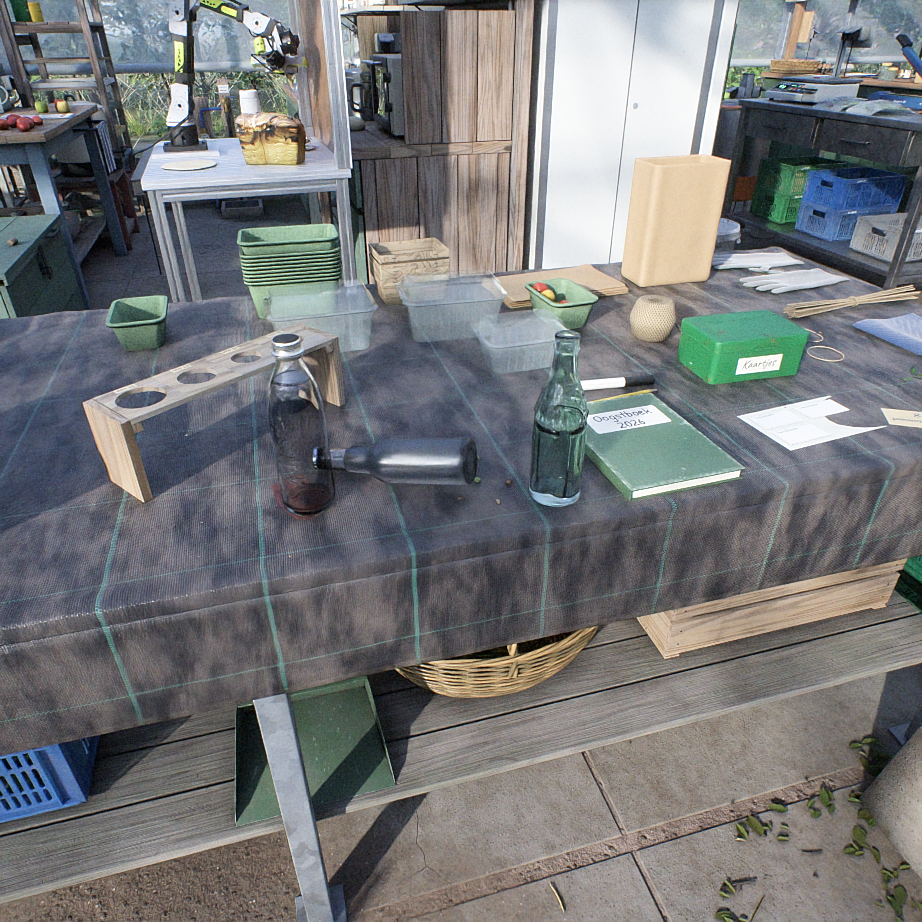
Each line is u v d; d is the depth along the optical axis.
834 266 4.219
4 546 0.733
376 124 2.986
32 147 3.015
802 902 1.153
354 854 1.225
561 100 2.482
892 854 1.219
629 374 1.086
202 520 0.769
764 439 0.912
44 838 1.003
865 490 0.863
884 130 3.256
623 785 1.334
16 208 3.628
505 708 1.189
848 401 1.001
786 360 1.060
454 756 1.111
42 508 0.791
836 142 3.531
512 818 1.280
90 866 0.969
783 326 1.068
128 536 0.746
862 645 1.304
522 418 0.965
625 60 2.470
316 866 1.025
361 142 2.506
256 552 0.721
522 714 1.179
